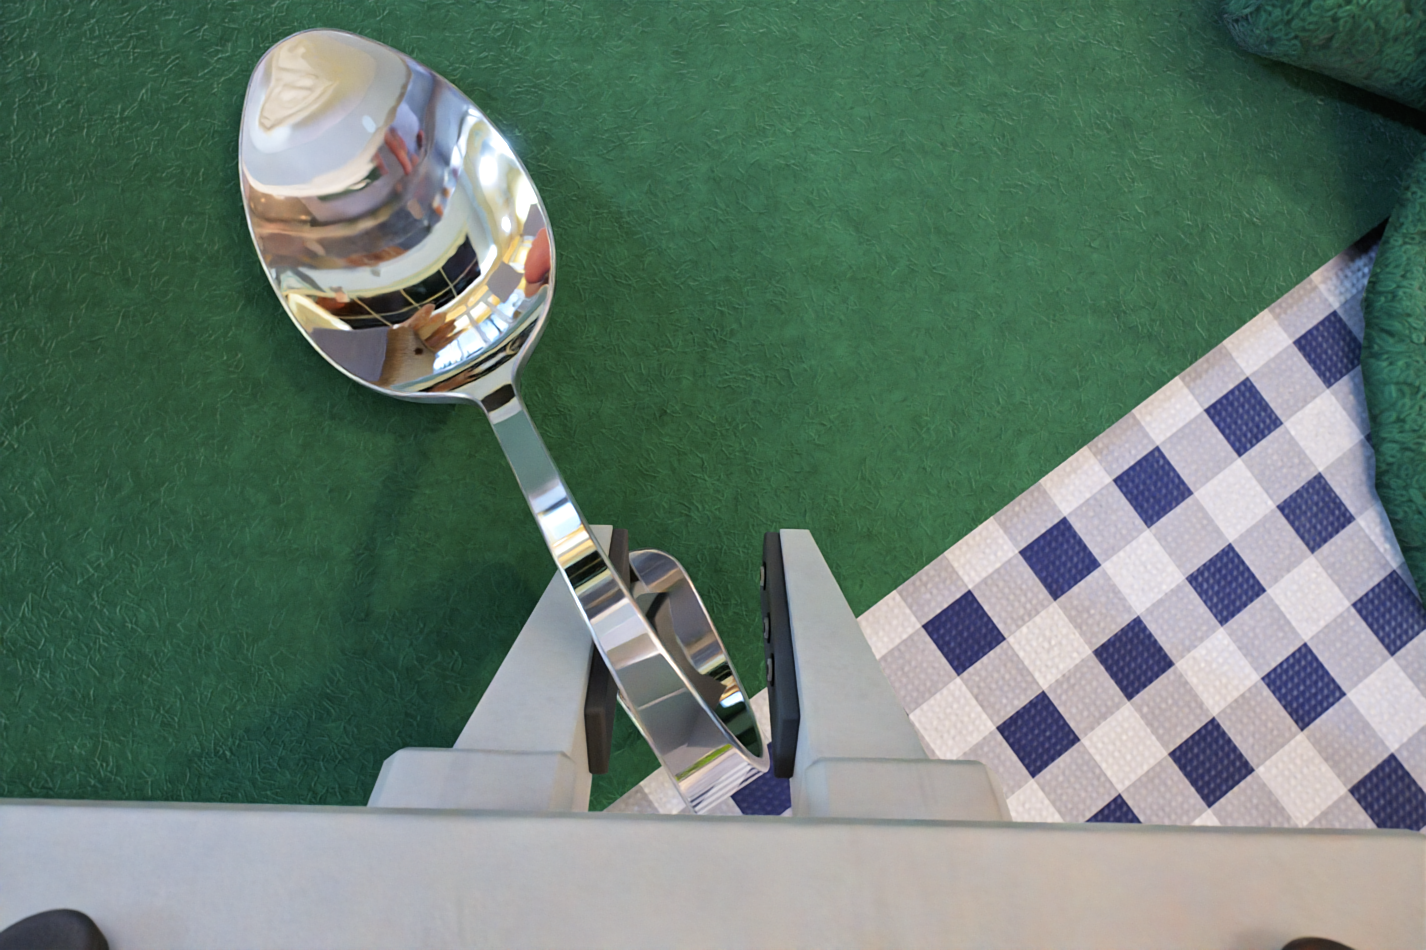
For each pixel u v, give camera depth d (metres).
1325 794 0.133
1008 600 0.134
